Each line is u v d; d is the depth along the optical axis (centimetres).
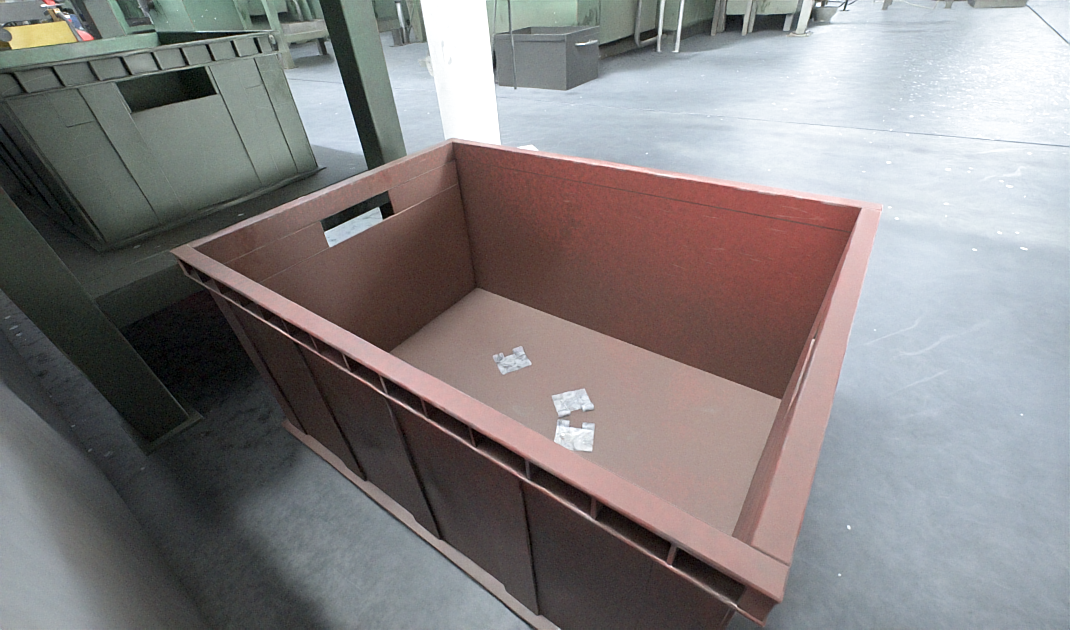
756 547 17.2
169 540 46.6
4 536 19.8
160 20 428.1
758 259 46.6
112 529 36.7
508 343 65.9
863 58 217.9
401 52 362.0
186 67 55.0
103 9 107.6
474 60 97.8
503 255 69.6
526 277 69.2
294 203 48.4
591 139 145.1
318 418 47.2
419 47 381.1
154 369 68.5
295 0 465.0
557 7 221.9
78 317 46.7
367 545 44.7
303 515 47.8
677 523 18.1
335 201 51.5
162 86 82.8
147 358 70.8
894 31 276.6
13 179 75.1
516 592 37.5
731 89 186.0
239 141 63.1
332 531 46.1
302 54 399.6
